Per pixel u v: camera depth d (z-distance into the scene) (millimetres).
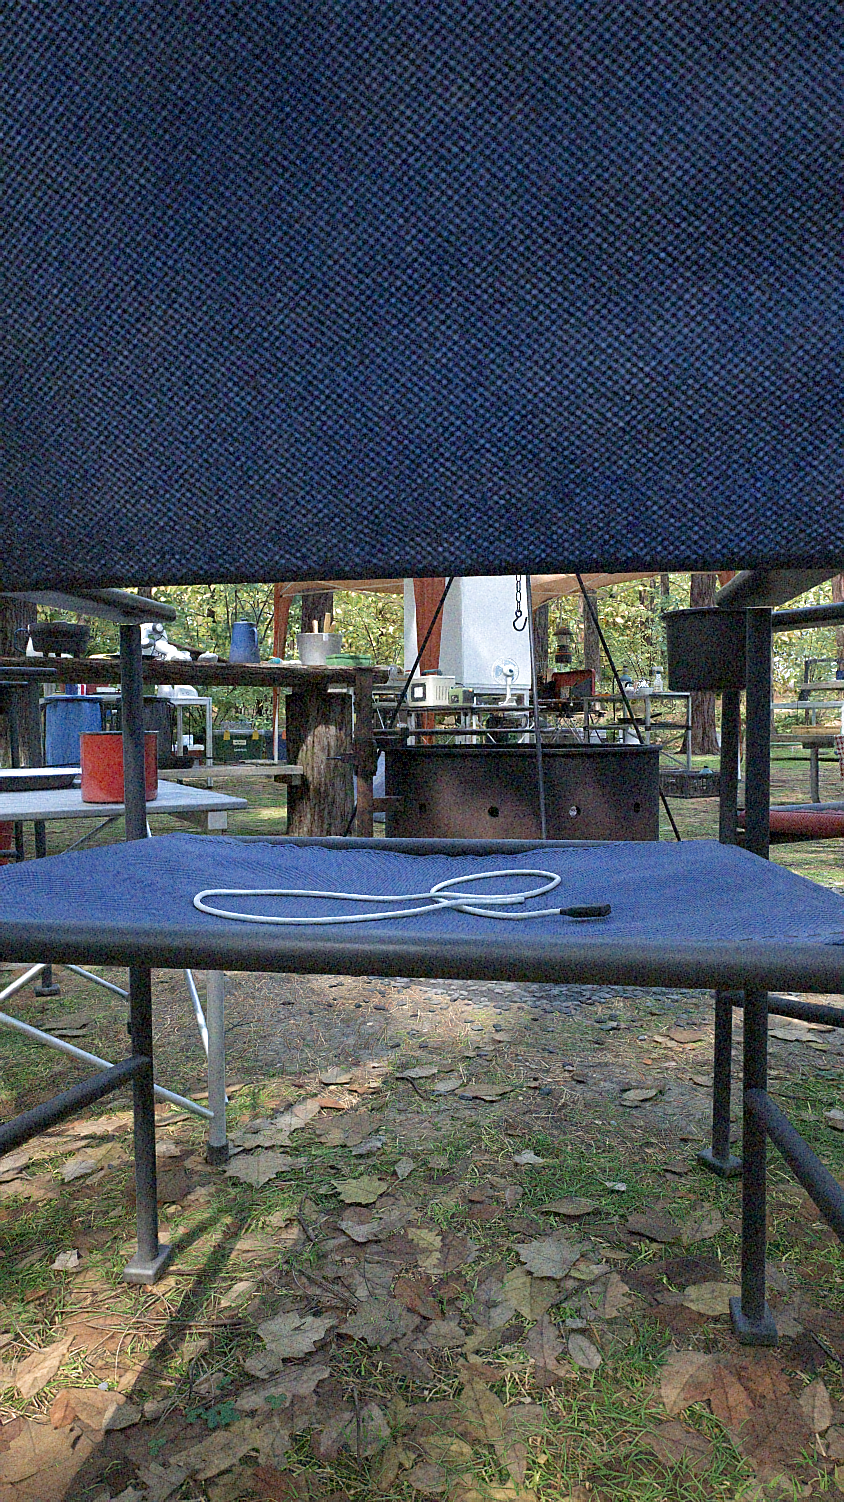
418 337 250
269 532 272
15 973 1783
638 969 332
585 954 335
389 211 241
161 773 3594
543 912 508
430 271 244
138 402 265
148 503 275
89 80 240
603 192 233
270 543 273
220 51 234
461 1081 1229
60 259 255
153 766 989
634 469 256
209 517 274
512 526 264
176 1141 1060
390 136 235
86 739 961
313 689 4038
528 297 244
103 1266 816
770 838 996
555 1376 670
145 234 250
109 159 245
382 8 226
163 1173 979
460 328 248
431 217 240
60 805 941
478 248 241
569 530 264
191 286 253
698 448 252
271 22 230
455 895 590
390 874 707
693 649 862
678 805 5362
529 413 252
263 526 271
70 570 291
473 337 248
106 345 261
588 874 659
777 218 233
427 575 271
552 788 2232
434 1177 971
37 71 241
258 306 252
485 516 263
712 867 583
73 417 269
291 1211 903
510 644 6354
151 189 246
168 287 253
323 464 263
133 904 528
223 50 234
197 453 267
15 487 281
